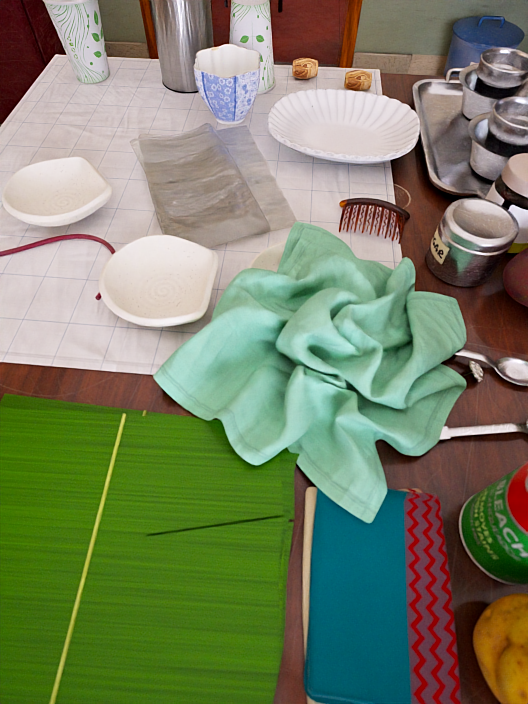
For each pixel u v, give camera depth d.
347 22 1.985
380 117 0.602
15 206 0.485
